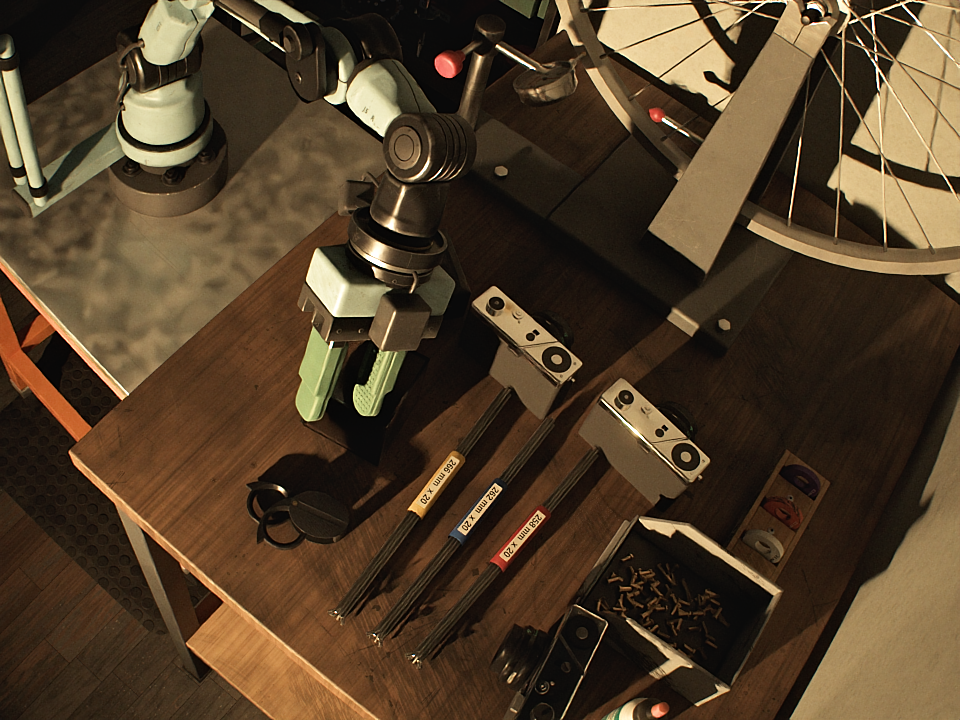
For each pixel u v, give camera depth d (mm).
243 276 1144
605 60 937
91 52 2184
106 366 1053
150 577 1073
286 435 845
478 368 914
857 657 750
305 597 776
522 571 821
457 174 641
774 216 945
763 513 863
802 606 849
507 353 867
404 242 650
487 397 900
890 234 1109
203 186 1153
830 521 899
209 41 1335
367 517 821
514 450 878
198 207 1178
